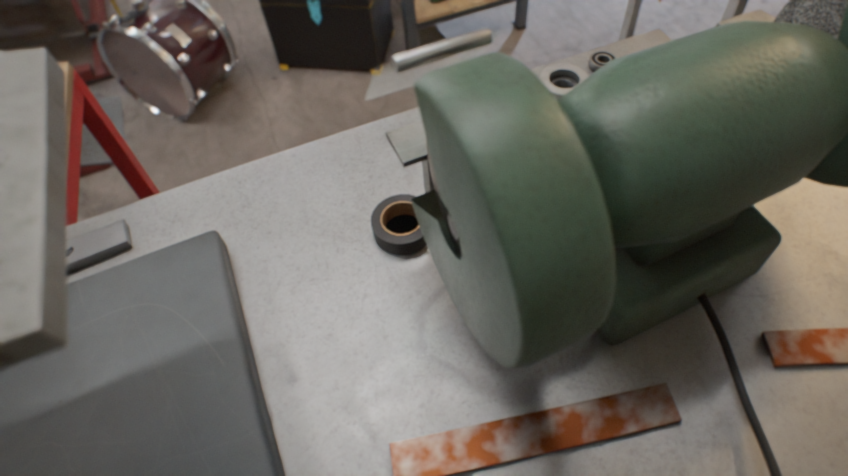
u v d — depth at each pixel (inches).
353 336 17.28
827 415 15.28
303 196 20.99
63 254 8.07
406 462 14.68
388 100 75.59
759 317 17.25
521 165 9.15
